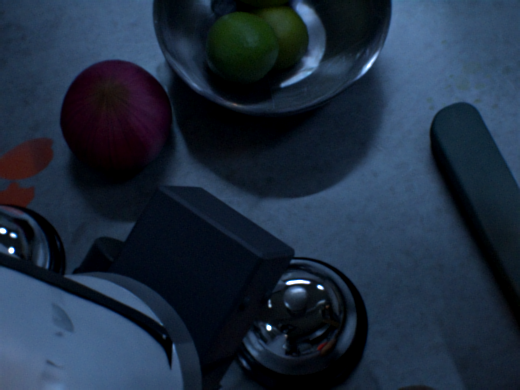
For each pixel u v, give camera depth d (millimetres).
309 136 780
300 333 686
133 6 822
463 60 795
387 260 747
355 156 774
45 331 340
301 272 701
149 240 444
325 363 700
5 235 715
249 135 782
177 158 778
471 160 745
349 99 789
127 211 766
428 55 798
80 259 756
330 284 700
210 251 437
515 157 768
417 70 794
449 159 747
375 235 753
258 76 769
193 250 439
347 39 792
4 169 780
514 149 771
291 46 783
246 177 771
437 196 761
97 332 356
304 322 687
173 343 403
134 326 382
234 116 788
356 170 770
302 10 812
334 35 800
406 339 728
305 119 785
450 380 718
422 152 773
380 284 741
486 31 803
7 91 802
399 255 748
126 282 418
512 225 728
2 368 329
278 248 458
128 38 813
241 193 768
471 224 753
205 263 438
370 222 757
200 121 787
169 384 389
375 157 773
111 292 396
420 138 776
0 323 338
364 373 721
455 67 794
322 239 754
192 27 796
